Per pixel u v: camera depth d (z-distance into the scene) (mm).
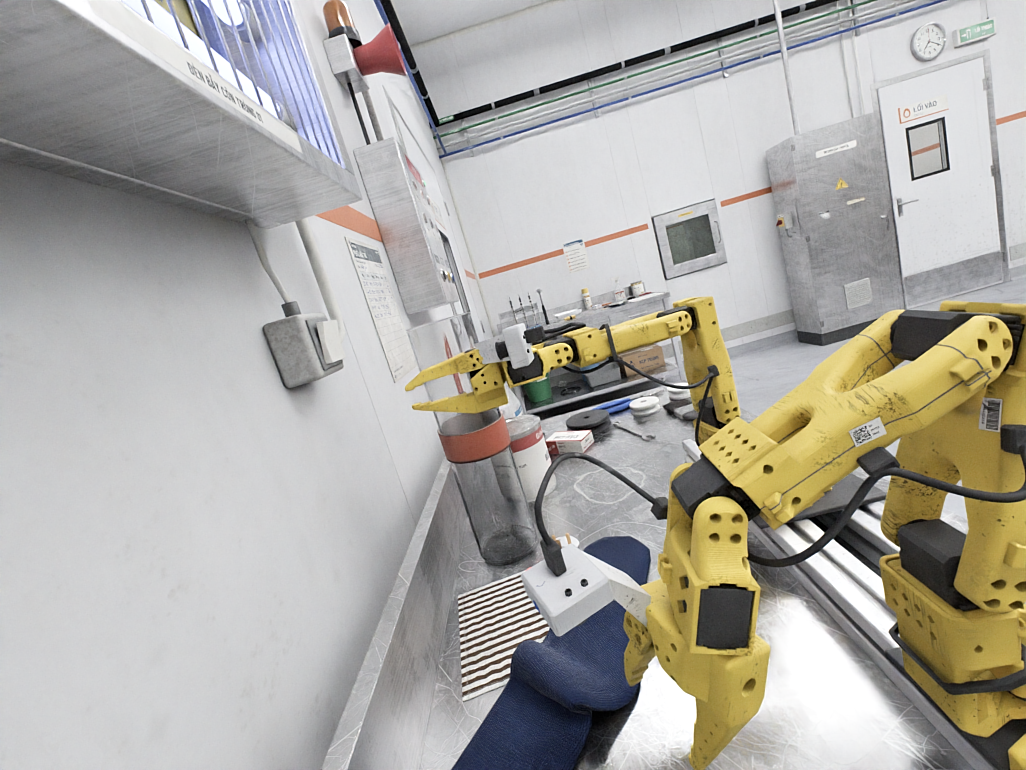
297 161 384
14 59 196
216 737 296
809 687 343
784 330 4377
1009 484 191
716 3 3868
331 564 487
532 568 244
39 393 249
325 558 479
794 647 378
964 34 3878
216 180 374
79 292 289
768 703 340
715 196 4152
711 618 208
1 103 219
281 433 464
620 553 552
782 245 4151
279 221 534
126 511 279
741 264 4263
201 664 300
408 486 797
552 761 336
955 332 188
